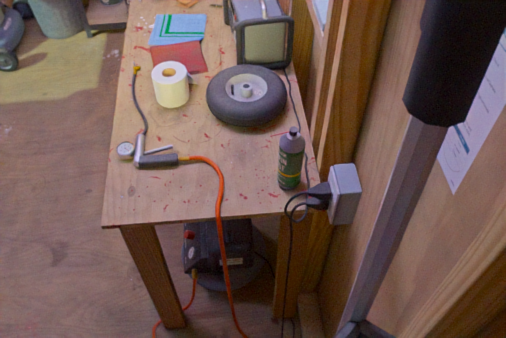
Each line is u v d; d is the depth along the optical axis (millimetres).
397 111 924
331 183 945
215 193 1273
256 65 1494
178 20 1766
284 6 2072
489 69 586
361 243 1257
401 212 333
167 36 1703
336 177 923
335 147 1238
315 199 972
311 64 1750
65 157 2510
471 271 502
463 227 690
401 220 339
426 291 842
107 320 1952
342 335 472
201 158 1331
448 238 742
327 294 1775
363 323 479
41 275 2076
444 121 254
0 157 2507
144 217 1223
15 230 2221
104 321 1949
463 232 691
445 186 740
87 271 2093
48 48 3109
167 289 1623
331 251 1649
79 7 2979
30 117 2699
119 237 2205
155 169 1323
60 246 2170
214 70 1591
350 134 1202
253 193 1274
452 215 723
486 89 597
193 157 1328
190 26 1743
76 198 2342
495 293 534
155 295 1654
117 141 1388
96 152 2533
